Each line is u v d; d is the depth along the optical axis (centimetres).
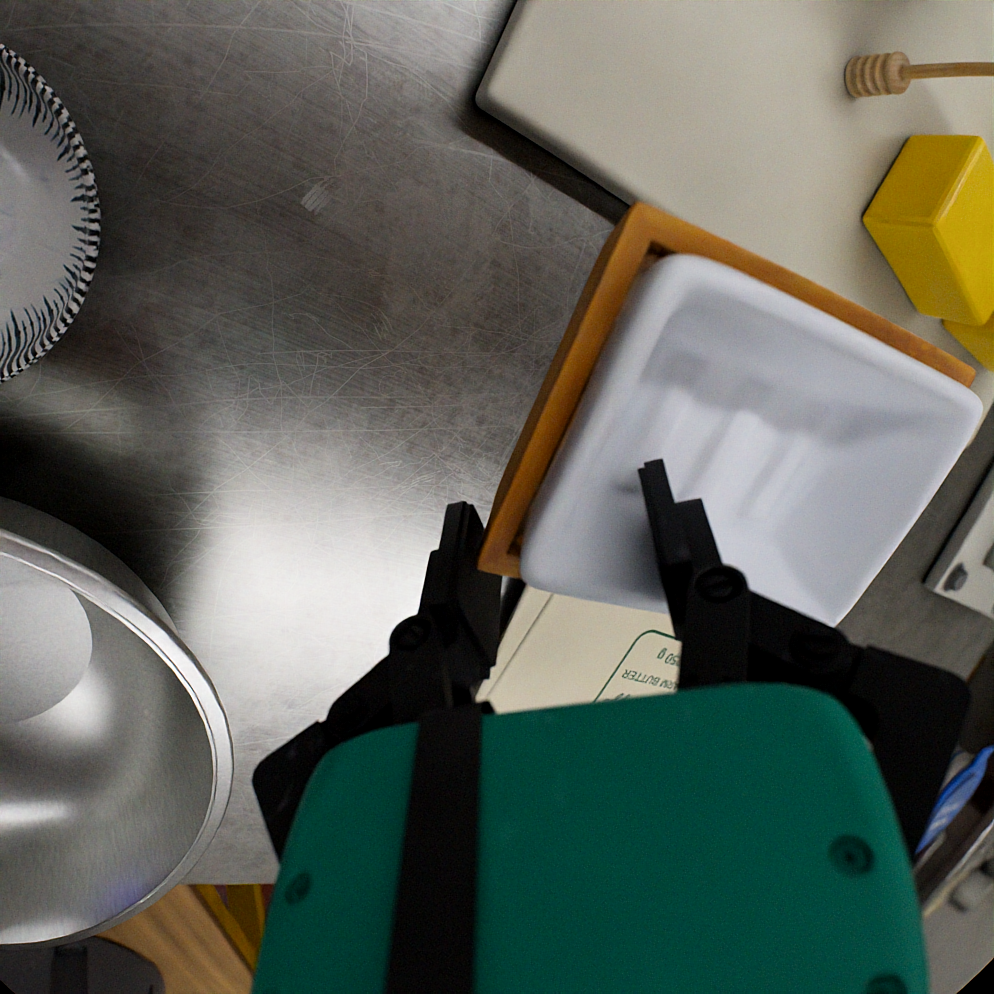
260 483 25.0
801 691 9.3
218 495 24.4
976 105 31.4
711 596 12.1
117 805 23.5
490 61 21.7
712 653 11.0
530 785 9.3
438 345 25.8
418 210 23.3
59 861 22.0
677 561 12.7
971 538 52.6
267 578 26.8
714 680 10.6
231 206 20.6
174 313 21.2
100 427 21.6
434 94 21.8
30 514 17.2
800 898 6.8
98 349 20.6
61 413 20.8
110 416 21.6
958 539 53.0
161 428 22.5
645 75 22.9
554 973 6.9
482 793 9.4
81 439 21.4
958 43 29.1
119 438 22.0
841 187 29.4
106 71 17.4
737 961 6.4
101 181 18.6
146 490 23.1
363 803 10.0
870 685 10.2
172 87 18.4
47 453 21.1
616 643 37.0
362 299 23.8
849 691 10.3
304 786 12.5
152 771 23.6
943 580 53.3
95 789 23.9
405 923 7.7
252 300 22.1
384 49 20.5
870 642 54.7
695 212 26.4
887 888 6.6
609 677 38.1
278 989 7.9
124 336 20.8
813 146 27.6
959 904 205.9
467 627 14.8
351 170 21.8
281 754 13.3
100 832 22.9
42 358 19.9
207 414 23.0
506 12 21.6
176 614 25.6
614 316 13.2
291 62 19.5
